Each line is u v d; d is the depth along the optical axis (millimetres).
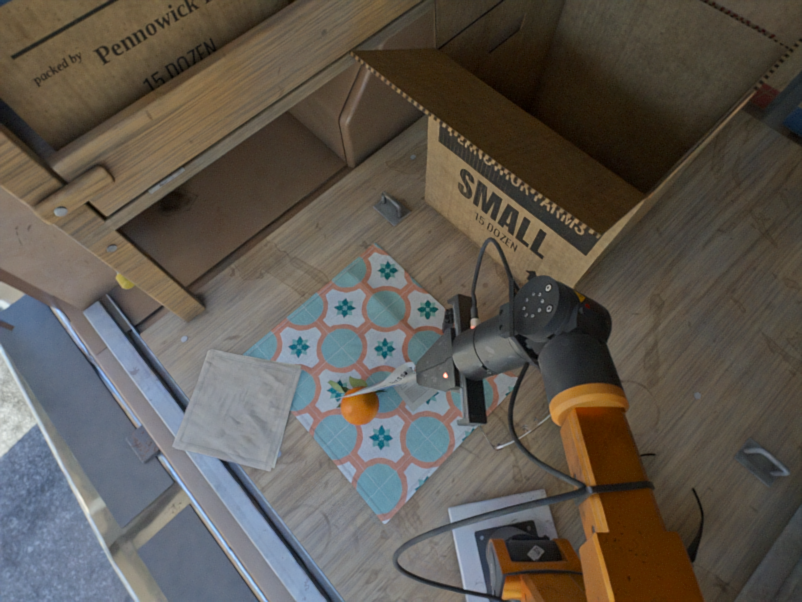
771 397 748
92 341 816
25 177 450
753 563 664
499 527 671
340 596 658
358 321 805
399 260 850
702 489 700
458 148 687
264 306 822
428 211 887
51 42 421
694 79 678
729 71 638
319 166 944
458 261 847
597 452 328
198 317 816
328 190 908
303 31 561
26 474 1232
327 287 831
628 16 687
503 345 449
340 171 948
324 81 643
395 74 477
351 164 933
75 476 806
